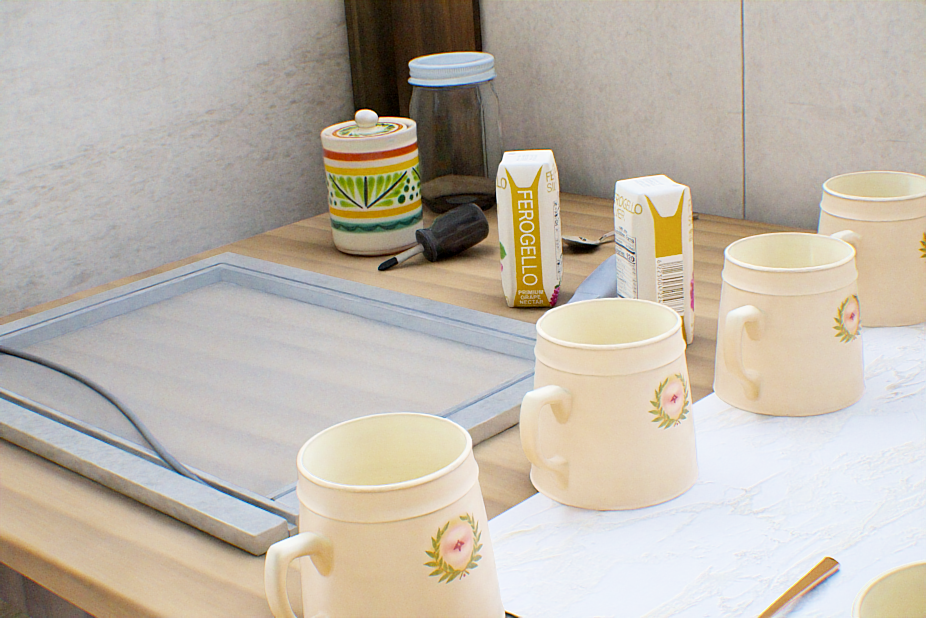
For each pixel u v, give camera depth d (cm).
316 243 117.5
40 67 111.9
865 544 63.7
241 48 126.0
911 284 88.7
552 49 125.9
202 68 123.4
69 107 114.5
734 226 113.6
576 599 61.1
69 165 115.4
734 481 70.6
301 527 57.6
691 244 87.5
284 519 68.0
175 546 68.6
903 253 88.1
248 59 126.8
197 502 70.4
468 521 56.6
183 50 121.6
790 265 82.5
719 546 64.6
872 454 72.4
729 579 61.7
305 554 54.9
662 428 68.1
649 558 64.0
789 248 82.1
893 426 75.4
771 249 82.2
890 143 106.0
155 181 121.9
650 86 119.8
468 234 109.7
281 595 54.4
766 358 77.1
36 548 69.4
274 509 69.5
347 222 112.0
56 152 114.4
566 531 67.0
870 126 106.8
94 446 77.9
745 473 71.4
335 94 135.1
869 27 104.5
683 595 60.8
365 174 110.1
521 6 127.0
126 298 103.2
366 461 61.4
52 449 78.7
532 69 128.2
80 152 116.0
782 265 82.6
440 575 55.8
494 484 72.6
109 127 117.6
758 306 76.7
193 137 124.0
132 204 120.6
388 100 138.5
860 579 60.9
